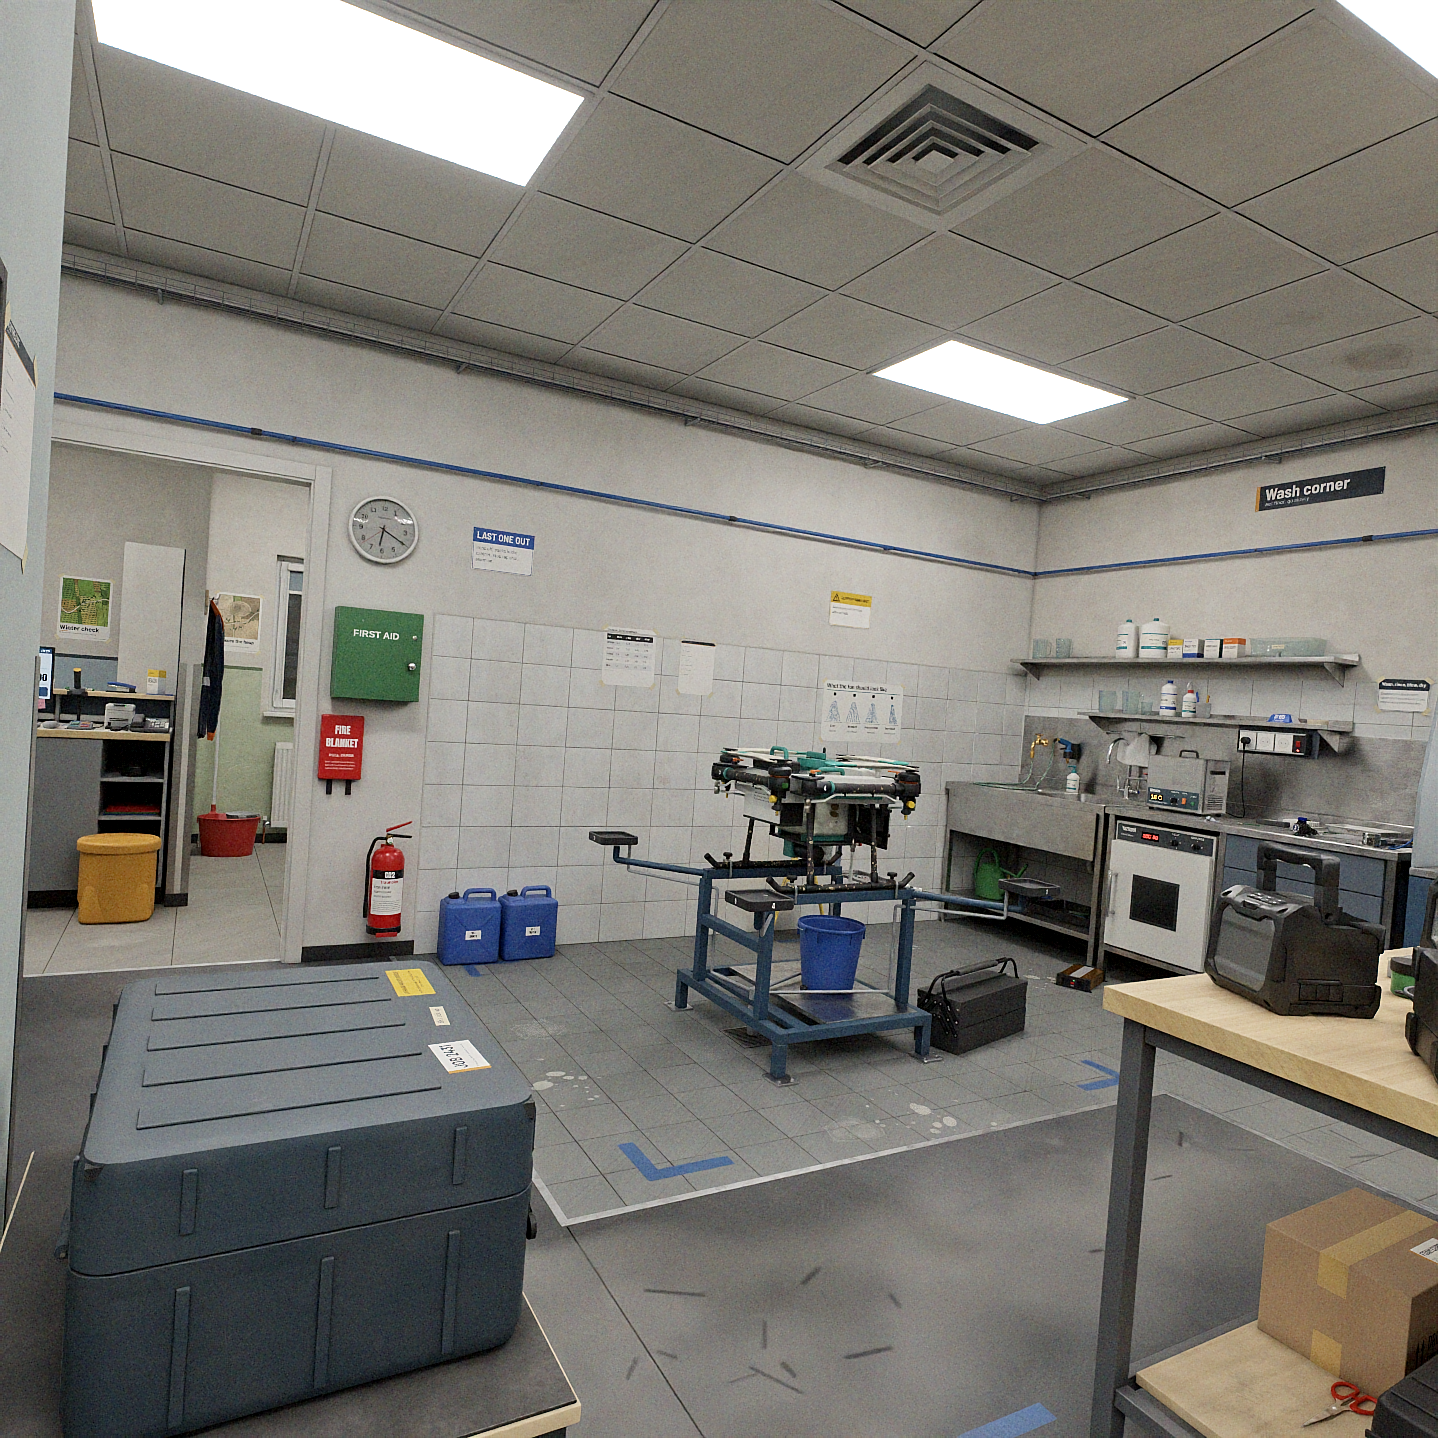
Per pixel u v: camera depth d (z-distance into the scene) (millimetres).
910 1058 3569
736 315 3877
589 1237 2247
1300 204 2783
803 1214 2417
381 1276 923
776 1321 1990
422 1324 945
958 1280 2182
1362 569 4507
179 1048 1052
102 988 3689
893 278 3445
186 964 4057
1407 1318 1560
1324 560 4663
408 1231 931
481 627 4515
